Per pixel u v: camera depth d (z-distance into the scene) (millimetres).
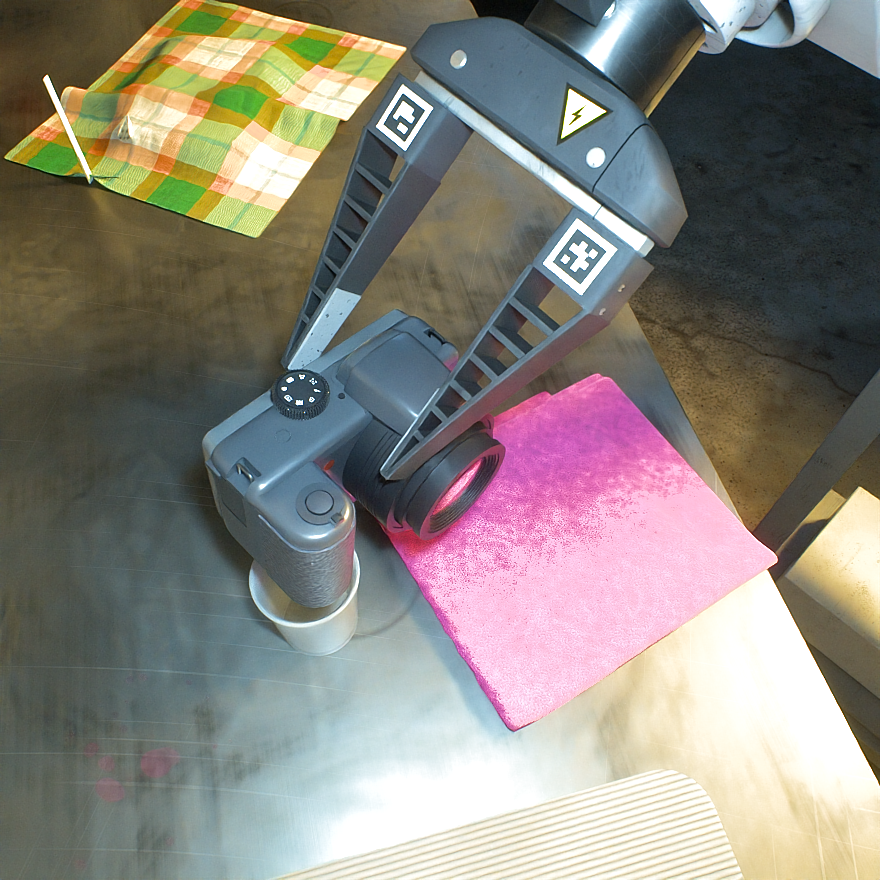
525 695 389
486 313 541
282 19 742
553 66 237
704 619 422
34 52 711
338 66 699
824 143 2081
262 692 399
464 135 281
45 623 418
